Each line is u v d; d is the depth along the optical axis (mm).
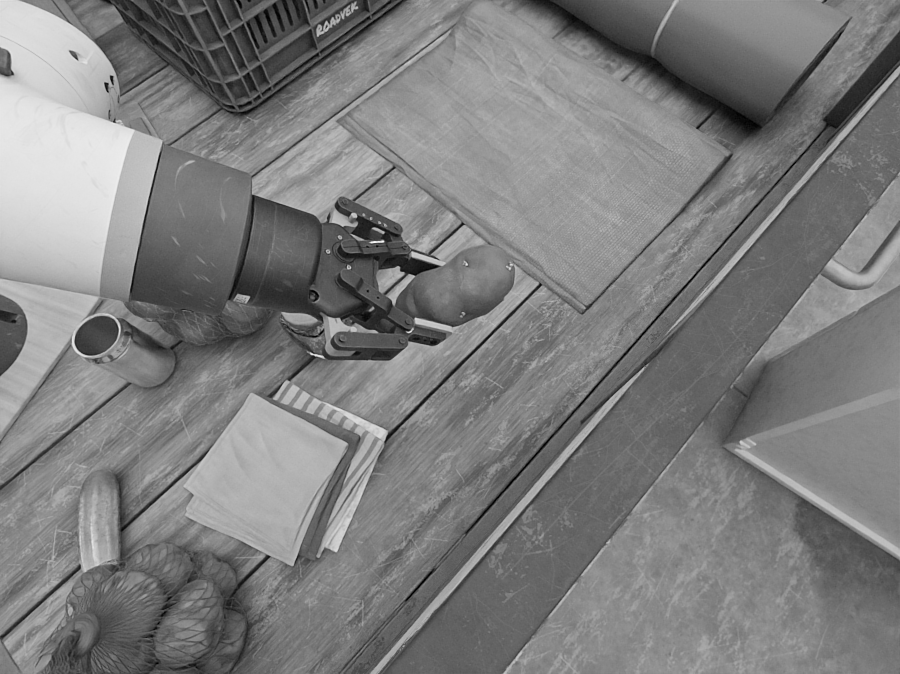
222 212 291
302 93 892
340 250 369
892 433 1023
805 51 722
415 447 659
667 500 1444
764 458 1433
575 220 780
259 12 766
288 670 570
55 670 388
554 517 248
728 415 1530
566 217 782
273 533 612
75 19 812
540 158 825
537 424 667
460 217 788
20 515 638
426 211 795
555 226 777
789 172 811
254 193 813
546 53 866
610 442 261
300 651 577
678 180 786
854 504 1327
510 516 439
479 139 842
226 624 536
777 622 1327
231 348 716
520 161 824
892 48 714
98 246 264
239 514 620
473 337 716
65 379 703
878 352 1023
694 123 851
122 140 272
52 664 390
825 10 731
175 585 522
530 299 735
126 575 489
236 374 701
